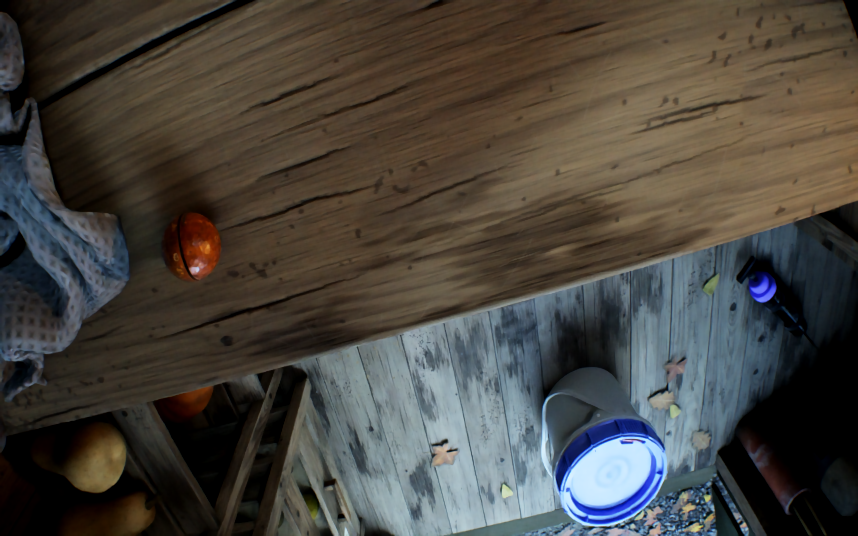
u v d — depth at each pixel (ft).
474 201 0.620
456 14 0.526
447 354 4.227
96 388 0.765
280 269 0.665
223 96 0.566
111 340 0.721
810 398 4.482
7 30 0.502
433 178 0.608
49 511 2.905
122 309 0.696
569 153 0.592
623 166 0.598
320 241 0.647
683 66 0.542
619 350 4.198
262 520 3.093
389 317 0.697
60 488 2.688
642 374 4.316
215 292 0.682
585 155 0.593
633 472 3.773
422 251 0.652
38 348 0.586
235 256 0.657
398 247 0.649
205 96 0.565
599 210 0.624
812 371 4.326
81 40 0.531
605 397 3.889
